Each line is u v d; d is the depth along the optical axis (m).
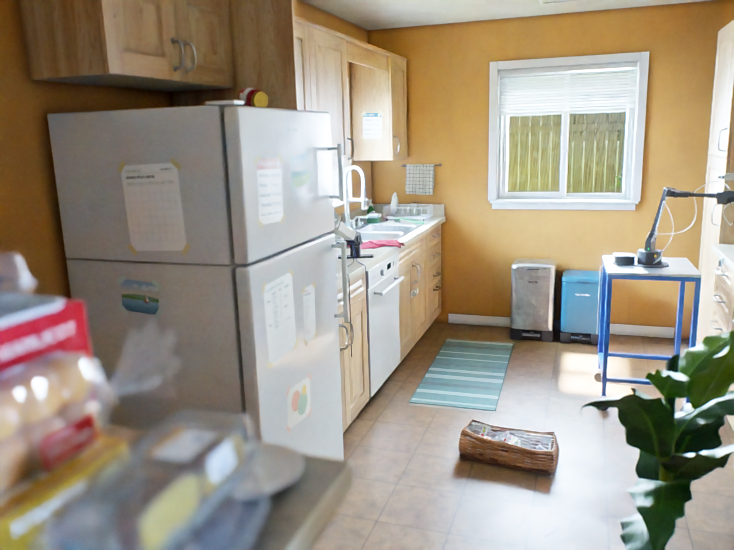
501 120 5.084
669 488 1.842
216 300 2.057
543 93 4.868
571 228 4.986
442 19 4.787
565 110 4.919
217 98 2.730
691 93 4.528
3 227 2.023
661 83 4.576
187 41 2.361
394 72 4.847
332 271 2.659
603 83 4.728
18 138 2.062
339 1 4.038
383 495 2.884
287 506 0.858
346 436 3.461
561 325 4.864
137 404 2.258
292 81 2.603
